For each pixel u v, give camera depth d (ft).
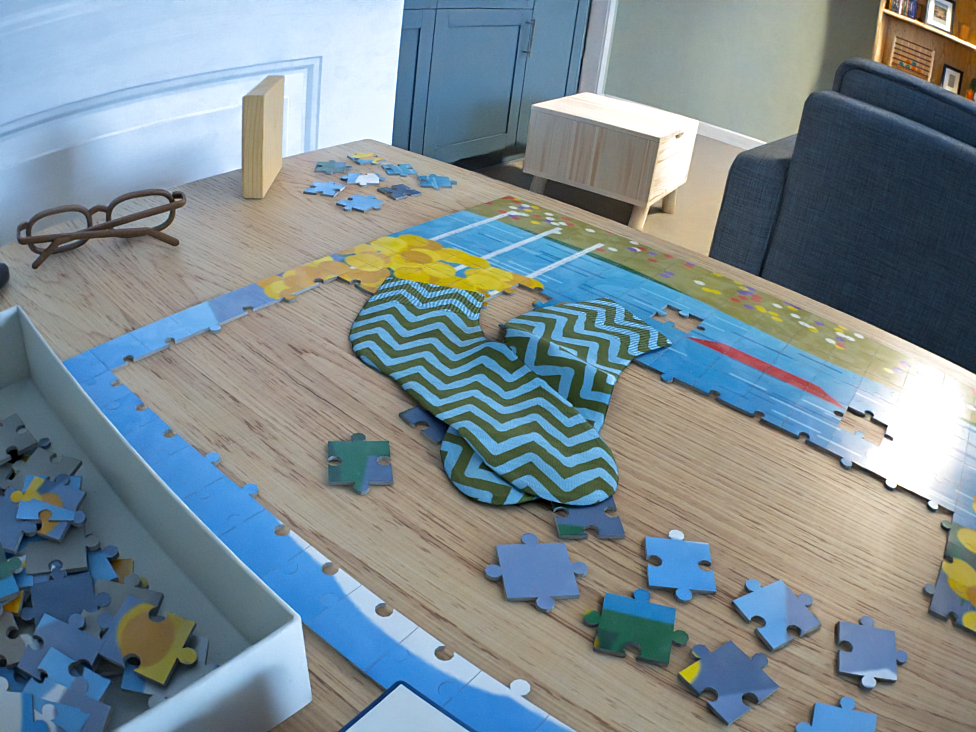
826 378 1.434
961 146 3.929
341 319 1.414
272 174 2.023
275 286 1.485
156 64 2.381
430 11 7.899
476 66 9.027
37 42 1.906
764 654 0.835
